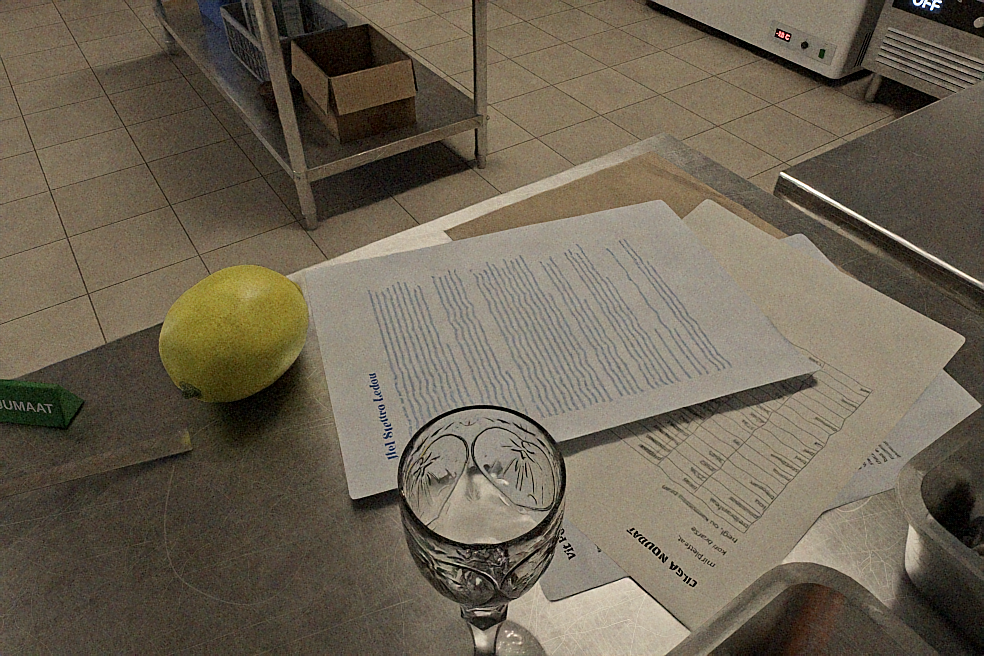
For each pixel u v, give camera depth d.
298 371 0.440
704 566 0.344
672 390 0.420
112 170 2.286
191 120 2.529
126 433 0.405
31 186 2.218
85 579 0.342
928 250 0.527
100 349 0.454
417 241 0.537
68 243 2.004
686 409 0.415
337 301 0.486
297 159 1.876
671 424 0.407
